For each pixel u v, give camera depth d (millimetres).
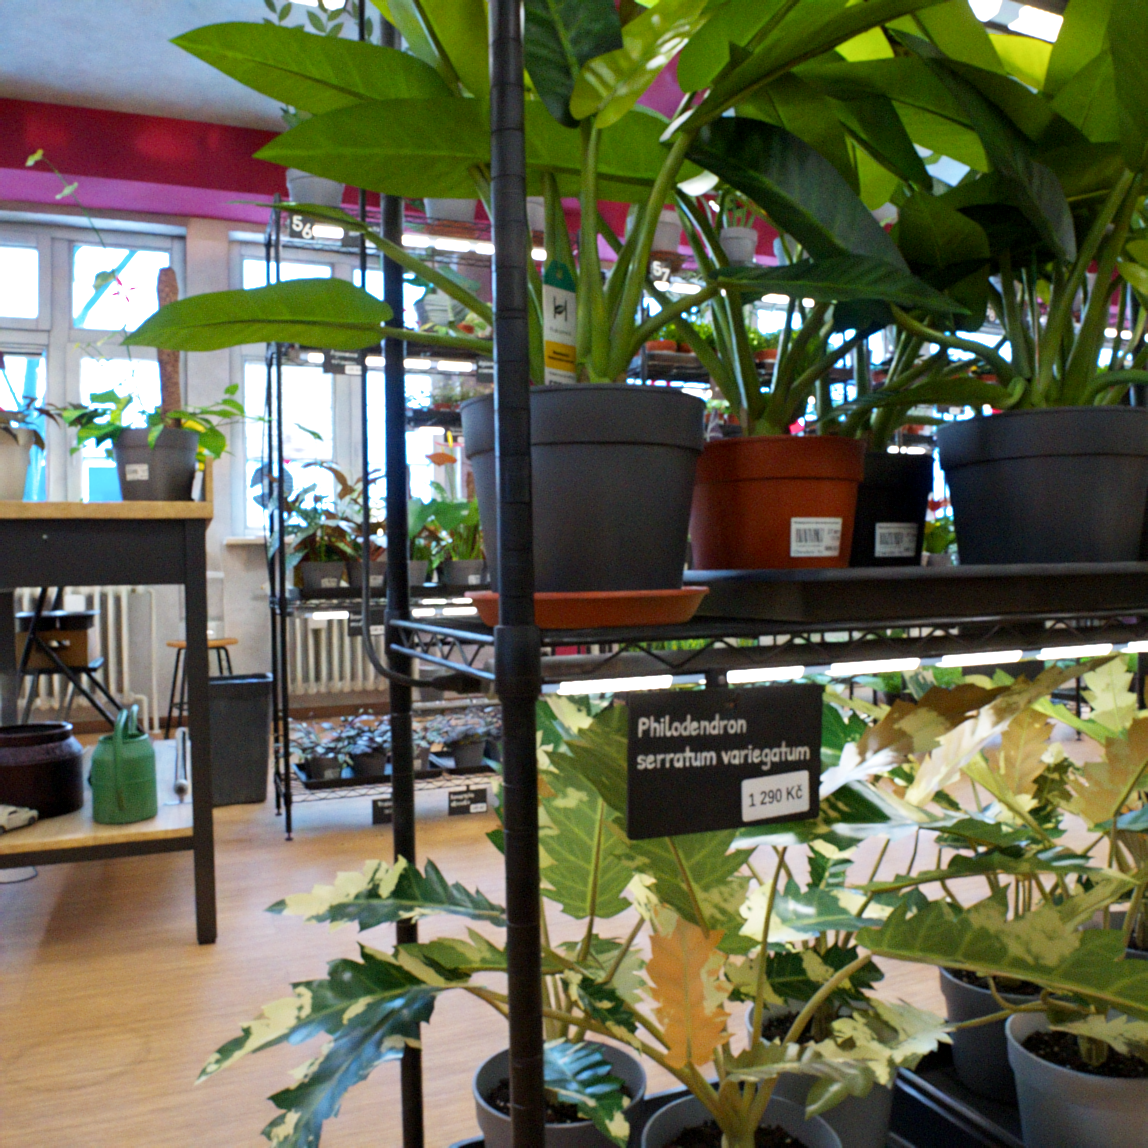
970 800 2940
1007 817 967
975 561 778
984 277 715
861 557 827
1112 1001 577
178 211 4667
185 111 4295
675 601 621
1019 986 952
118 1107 1288
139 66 3890
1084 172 756
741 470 712
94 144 4224
